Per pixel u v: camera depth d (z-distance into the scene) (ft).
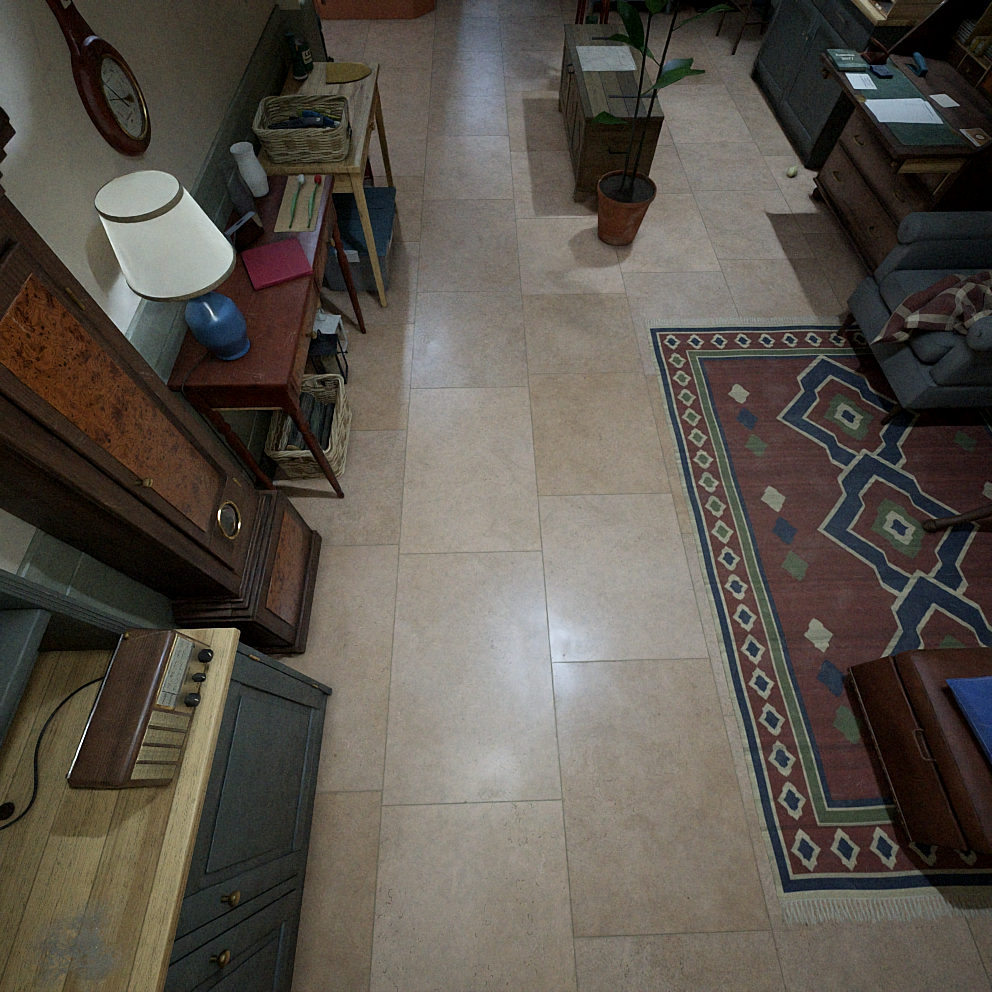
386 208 9.223
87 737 2.775
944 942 4.935
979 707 4.502
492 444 7.780
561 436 7.859
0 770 3.153
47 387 2.749
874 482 7.459
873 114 7.820
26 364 2.625
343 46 14.491
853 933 4.965
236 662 3.740
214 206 6.065
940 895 5.098
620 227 9.710
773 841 5.311
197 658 3.307
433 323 9.053
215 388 4.978
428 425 7.950
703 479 7.470
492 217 10.587
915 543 6.984
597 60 10.544
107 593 4.219
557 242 10.192
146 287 4.031
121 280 4.465
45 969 2.701
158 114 5.036
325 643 6.302
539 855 5.258
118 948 2.744
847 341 8.860
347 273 7.805
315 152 6.891
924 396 7.129
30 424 2.697
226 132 6.291
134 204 4.104
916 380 7.138
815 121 11.092
